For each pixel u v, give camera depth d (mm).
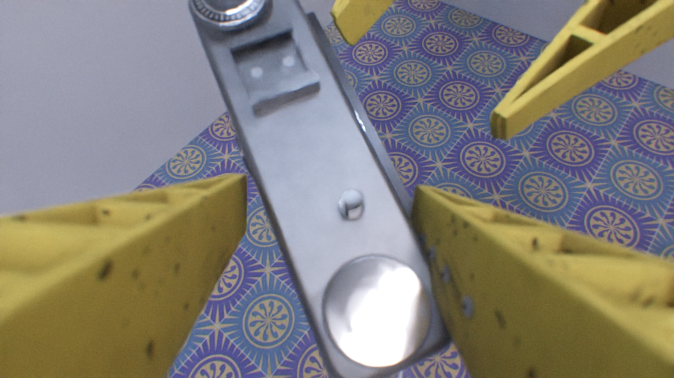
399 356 73
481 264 56
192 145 529
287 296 411
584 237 57
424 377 362
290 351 383
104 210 58
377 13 138
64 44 344
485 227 59
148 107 449
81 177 428
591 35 90
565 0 519
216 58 101
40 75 342
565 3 522
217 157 515
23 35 317
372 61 586
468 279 61
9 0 298
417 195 98
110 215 59
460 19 619
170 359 55
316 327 79
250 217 464
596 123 495
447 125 512
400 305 76
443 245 75
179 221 56
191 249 61
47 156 386
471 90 540
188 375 379
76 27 344
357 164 90
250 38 97
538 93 93
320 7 599
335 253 84
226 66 100
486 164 476
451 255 70
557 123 500
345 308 76
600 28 104
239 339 393
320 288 81
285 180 89
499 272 50
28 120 354
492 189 458
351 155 91
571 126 495
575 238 58
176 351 58
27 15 312
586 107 509
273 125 94
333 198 88
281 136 93
